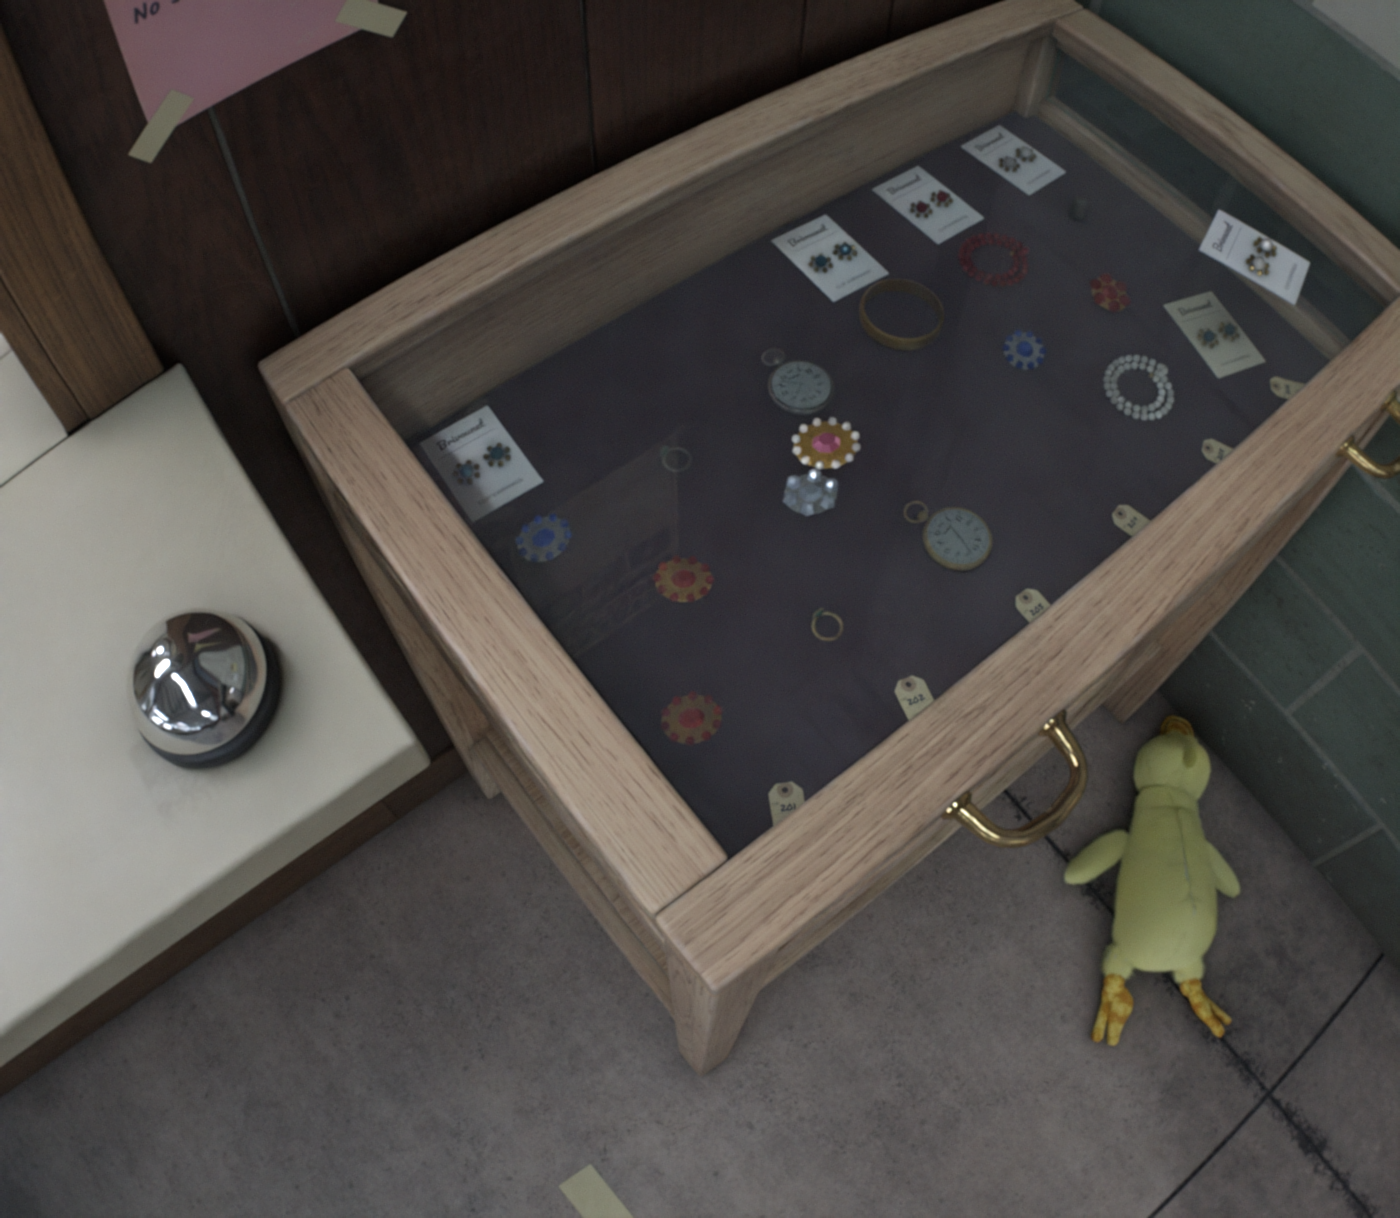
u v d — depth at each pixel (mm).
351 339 712
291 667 568
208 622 532
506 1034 1342
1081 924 1412
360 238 709
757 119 815
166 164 557
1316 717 1279
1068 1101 1305
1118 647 620
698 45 768
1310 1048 1322
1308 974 1370
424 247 756
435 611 624
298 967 1369
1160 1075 1317
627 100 770
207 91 536
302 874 1389
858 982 1379
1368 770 1236
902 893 1432
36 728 547
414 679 1225
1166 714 1547
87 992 506
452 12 609
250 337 708
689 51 767
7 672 562
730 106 846
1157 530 655
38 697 556
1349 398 710
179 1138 1251
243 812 532
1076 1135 1285
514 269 743
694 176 788
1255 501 667
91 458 628
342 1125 1278
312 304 725
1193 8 851
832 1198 1254
